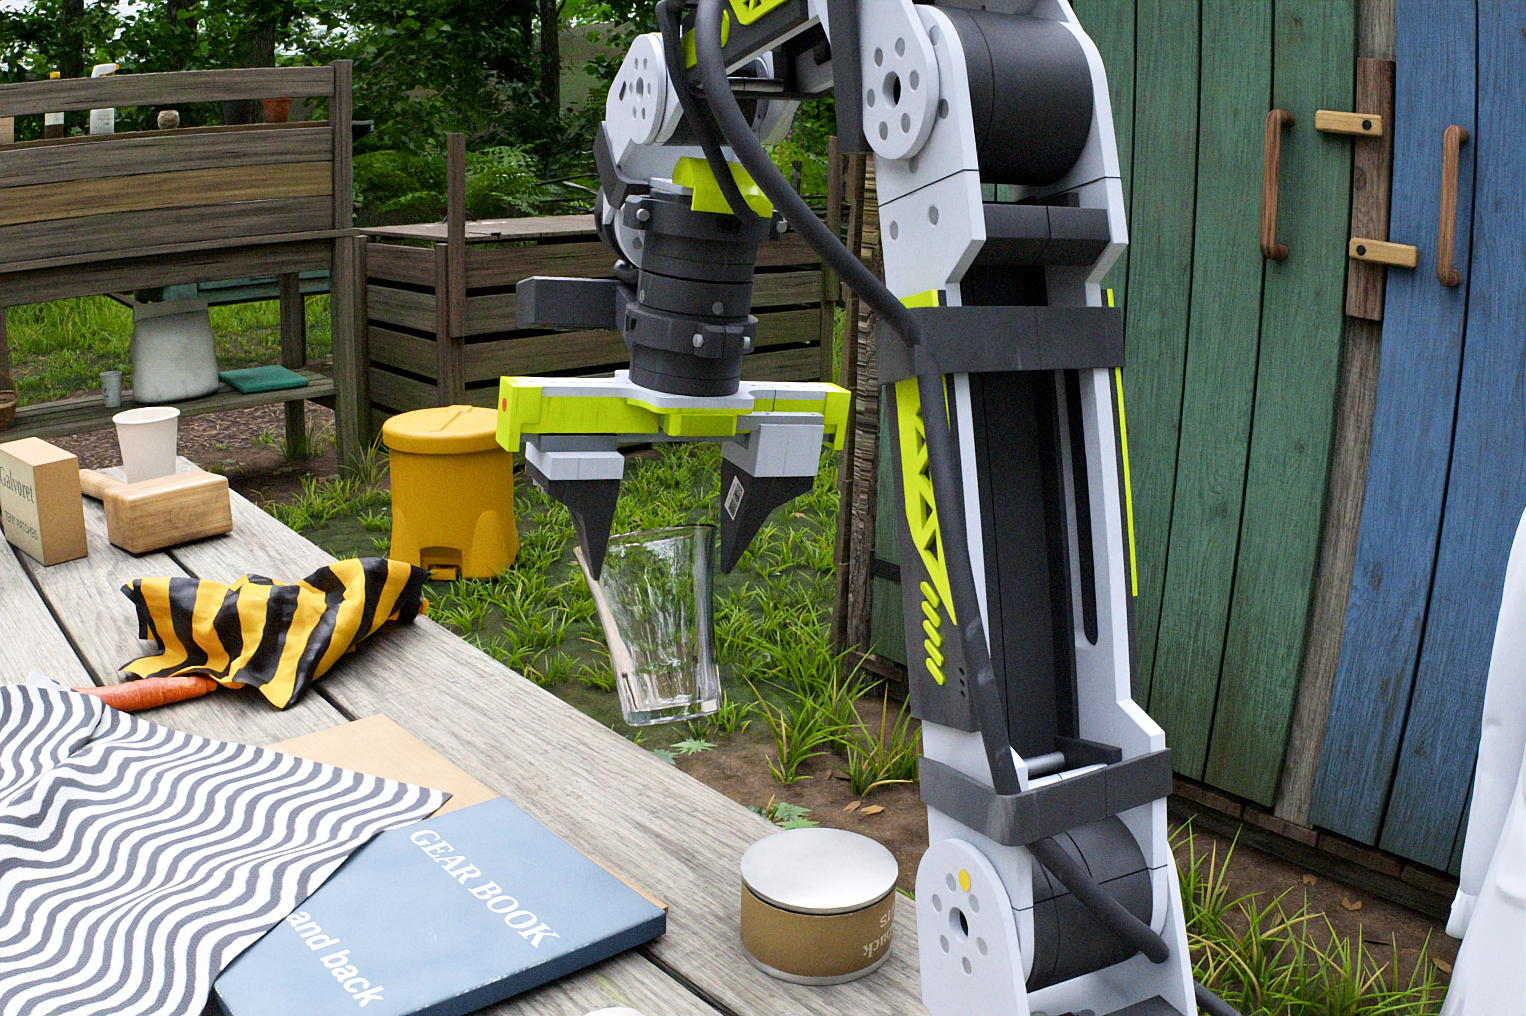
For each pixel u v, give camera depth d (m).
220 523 1.199
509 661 2.752
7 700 0.756
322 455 4.635
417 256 4.246
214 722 0.812
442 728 0.827
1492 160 1.510
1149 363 2.011
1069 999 0.424
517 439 0.617
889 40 0.386
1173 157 1.905
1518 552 1.242
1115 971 0.423
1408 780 1.753
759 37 0.475
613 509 0.648
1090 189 0.393
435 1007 0.519
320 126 3.928
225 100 3.639
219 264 3.776
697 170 0.600
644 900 0.609
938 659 0.397
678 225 0.608
